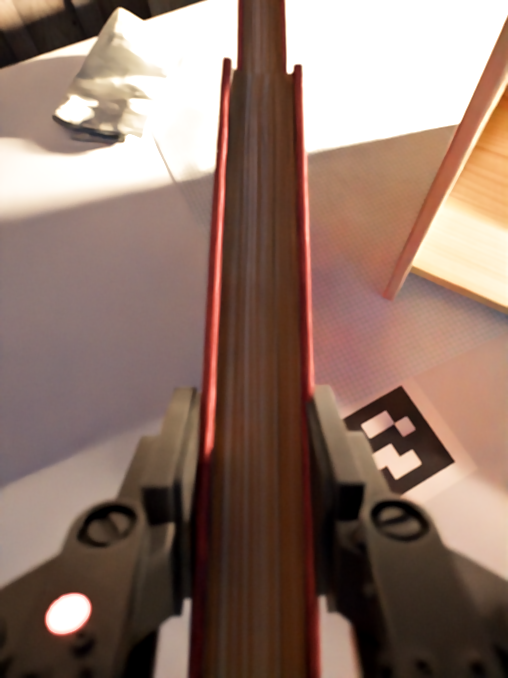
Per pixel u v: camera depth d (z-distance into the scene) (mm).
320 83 520
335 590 78
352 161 471
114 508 74
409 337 389
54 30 881
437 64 523
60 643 52
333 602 80
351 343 390
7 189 482
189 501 84
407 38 544
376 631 72
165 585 74
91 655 51
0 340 410
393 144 477
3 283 434
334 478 78
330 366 383
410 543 66
